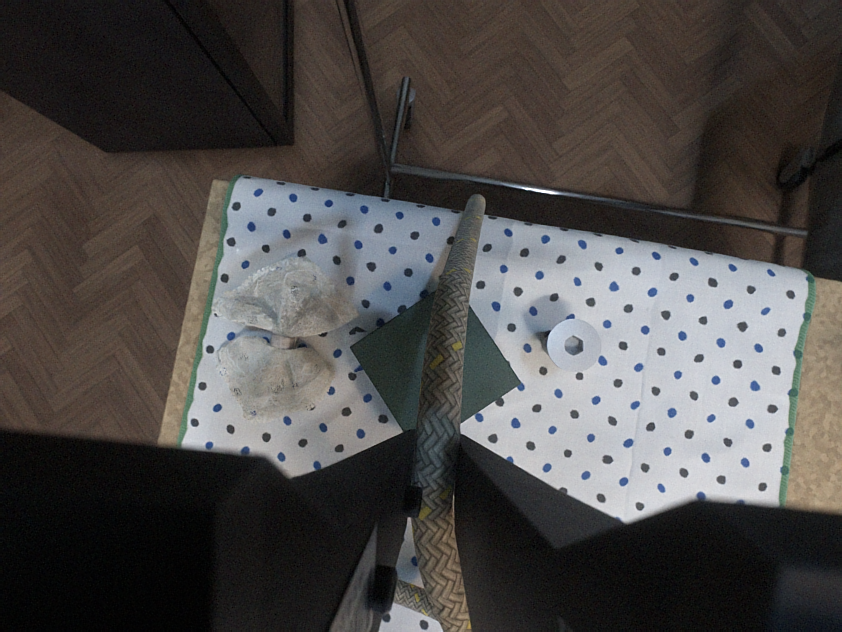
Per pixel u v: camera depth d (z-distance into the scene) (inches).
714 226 37.74
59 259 39.14
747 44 38.77
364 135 39.16
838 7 38.78
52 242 39.27
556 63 39.14
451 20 39.69
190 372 8.33
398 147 34.87
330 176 39.00
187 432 8.21
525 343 8.15
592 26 39.29
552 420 8.05
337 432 8.12
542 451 8.02
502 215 38.32
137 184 39.43
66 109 32.07
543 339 8.13
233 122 34.45
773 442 7.92
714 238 37.67
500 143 38.77
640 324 8.12
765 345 8.04
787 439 7.92
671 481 7.92
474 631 2.58
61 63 26.96
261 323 7.63
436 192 38.63
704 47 38.86
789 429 7.93
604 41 39.15
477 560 2.62
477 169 38.66
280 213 8.35
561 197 32.40
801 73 38.46
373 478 2.29
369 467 2.49
